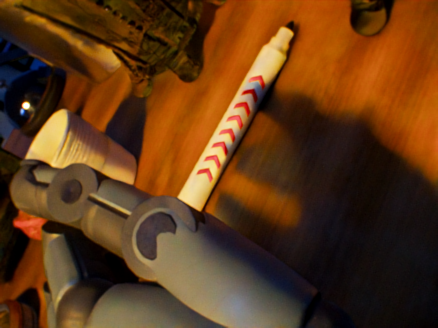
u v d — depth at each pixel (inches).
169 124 14.57
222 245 5.08
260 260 4.97
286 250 9.01
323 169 9.19
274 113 11.03
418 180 7.62
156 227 5.38
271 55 11.20
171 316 4.74
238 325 4.53
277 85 11.40
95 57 19.43
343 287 7.79
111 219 5.73
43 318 15.24
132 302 4.96
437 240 6.99
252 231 9.90
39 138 15.09
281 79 11.39
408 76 8.65
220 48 14.24
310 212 8.97
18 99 23.69
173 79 15.69
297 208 9.26
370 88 9.19
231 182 11.12
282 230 9.30
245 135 11.49
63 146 13.16
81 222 6.00
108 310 5.00
